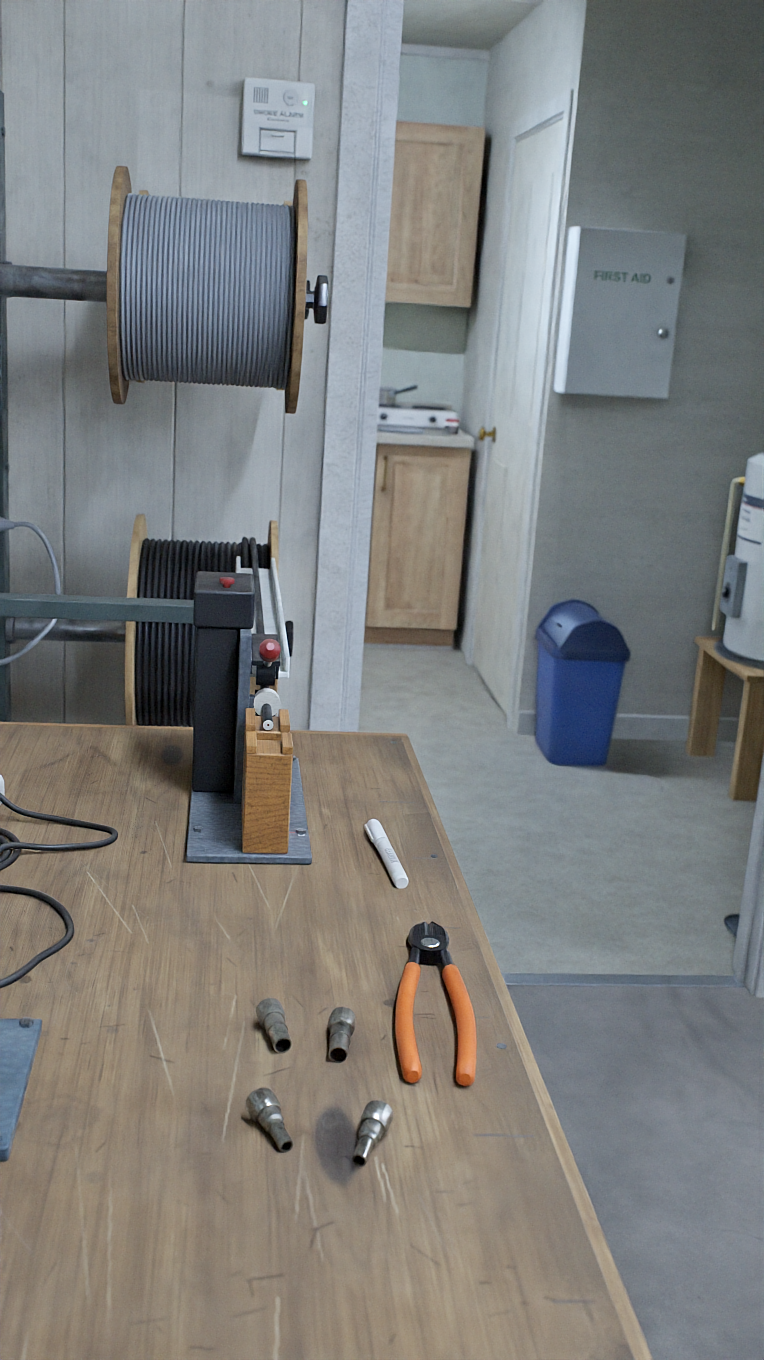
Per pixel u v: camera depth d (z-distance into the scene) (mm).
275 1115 877
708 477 4531
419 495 5562
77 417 2512
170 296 1673
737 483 4333
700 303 4370
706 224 4303
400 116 5699
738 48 4168
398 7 2488
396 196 5490
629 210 4269
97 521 2568
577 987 2976
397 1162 861
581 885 3507
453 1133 894
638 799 4159
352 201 2443
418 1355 705
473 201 5523
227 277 1674
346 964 1111
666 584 4620
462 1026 999
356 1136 885
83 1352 693
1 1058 927
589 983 2991
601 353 4242
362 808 1454
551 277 4355
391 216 5509
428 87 5679
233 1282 748
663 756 4582
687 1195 2295
